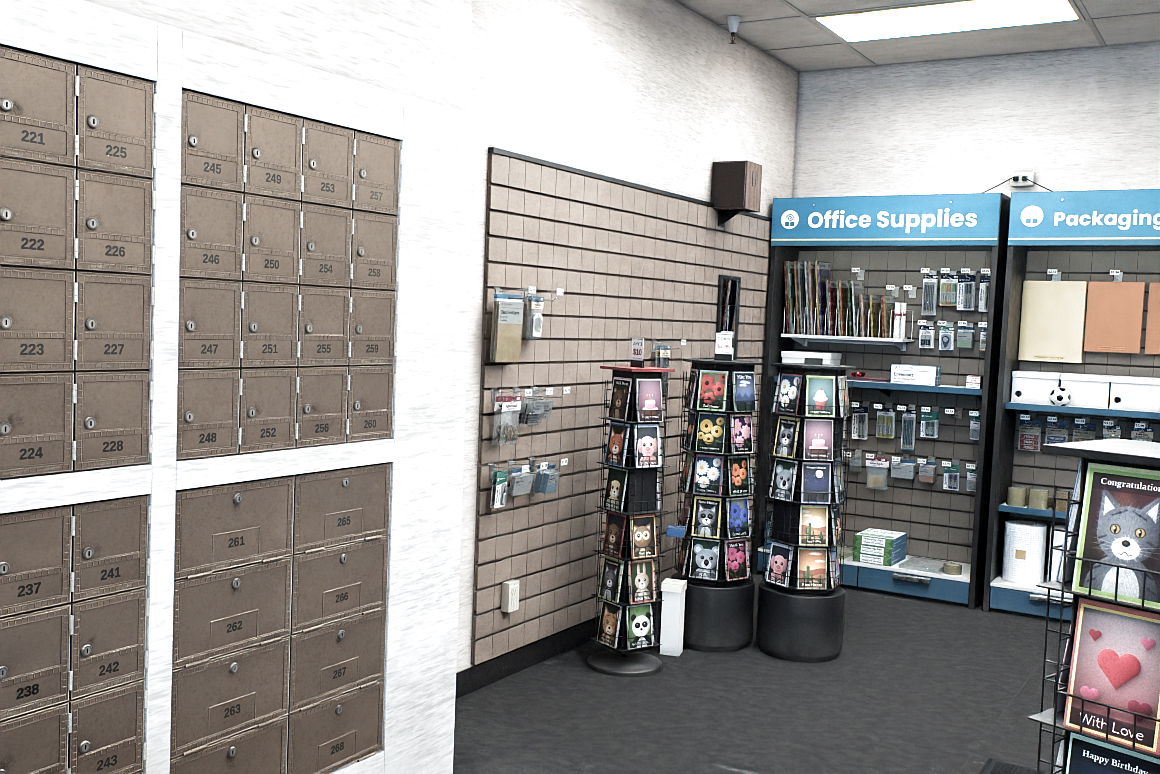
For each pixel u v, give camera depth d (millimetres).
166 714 2065
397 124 2488
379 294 2482
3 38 1724
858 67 6837
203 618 2129
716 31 5986
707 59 5918
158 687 2045
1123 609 1566
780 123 6822
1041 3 5395
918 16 5683
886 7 5546
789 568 5075
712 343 6160
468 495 4389
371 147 2432
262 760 2282
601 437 5198
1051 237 5933
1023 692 4775
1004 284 6283
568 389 4622
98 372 1903
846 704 4523
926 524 6715
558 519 4926
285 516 2289
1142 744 1527
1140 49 6069
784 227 6672
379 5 2445
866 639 5481
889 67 6743
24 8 1749
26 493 1803
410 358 2578
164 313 2001
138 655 2011
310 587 2364
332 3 2326
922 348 6679
